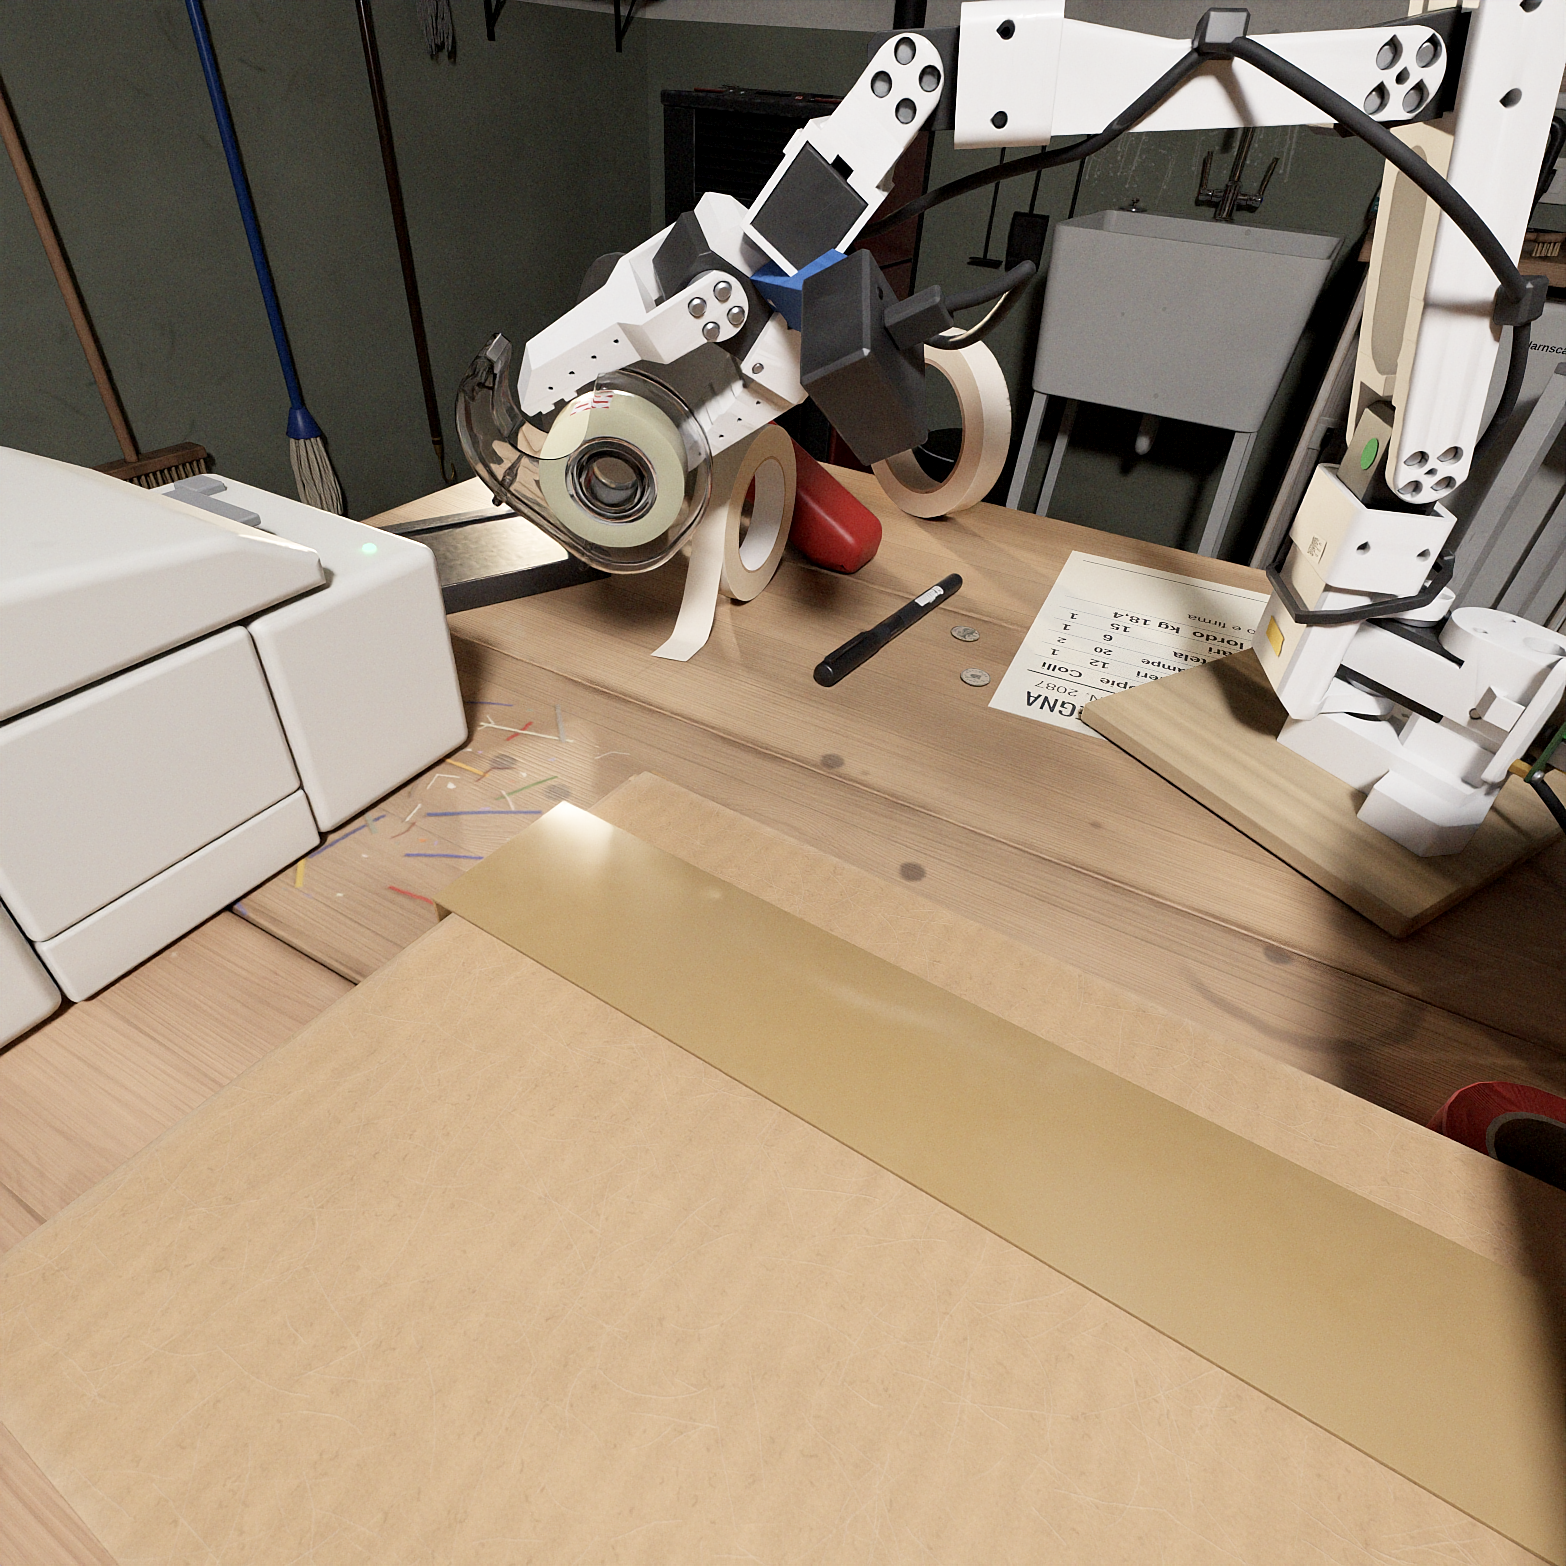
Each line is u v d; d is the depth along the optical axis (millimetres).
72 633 229
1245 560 2670
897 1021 208
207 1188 171
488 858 241
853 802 367
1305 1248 172
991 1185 178
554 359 319
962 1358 156
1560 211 1996
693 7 2617
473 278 2474
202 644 262
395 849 329
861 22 2439
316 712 302
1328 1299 165
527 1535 134
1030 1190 178
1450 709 343
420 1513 135
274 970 283
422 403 2467
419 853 328
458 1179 175
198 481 346
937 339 309
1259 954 315
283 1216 168
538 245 2631
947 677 449
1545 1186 189
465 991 210
